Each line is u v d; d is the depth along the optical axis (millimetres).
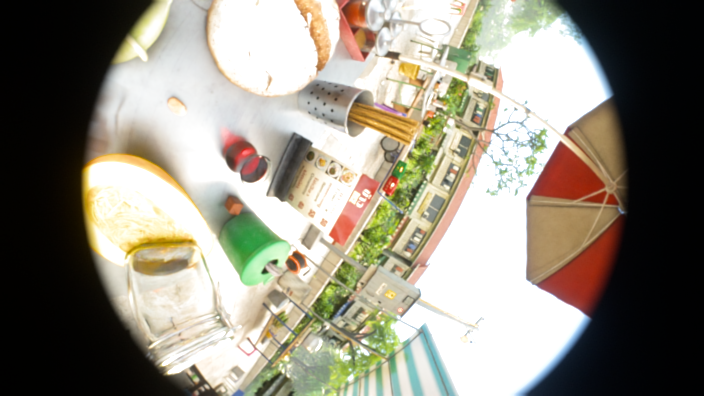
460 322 1277
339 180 300
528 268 788
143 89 59
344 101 226
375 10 171
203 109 136
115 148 51
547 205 927
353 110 266
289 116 276
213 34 75
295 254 1591
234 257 216
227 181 222
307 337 1588
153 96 73
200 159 163
